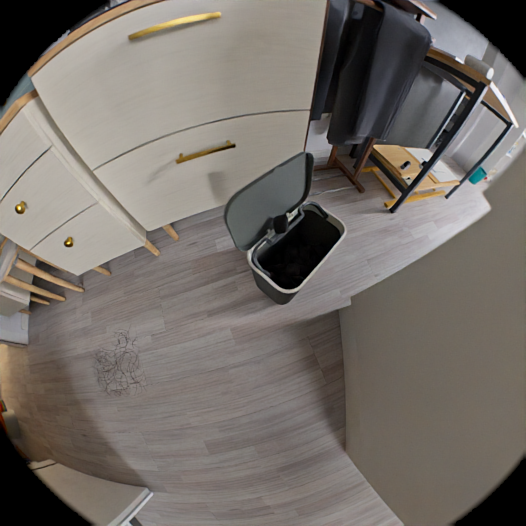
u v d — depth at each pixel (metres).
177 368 0.541
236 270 0.695
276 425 0.476
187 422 0.462
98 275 0.666
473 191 1.079
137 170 0.346
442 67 0.221
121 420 0.426
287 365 0.562
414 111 0.691
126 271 0.680
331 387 0.530
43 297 0.589
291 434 0.462
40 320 0.533
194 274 0.684
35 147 0.117
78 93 0.118
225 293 0.658
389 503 0.140
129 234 0.474
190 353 0.566
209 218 0.793
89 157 0.245
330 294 0.664
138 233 0.515
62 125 0.145
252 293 0.661
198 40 0.149
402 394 0.257
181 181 0.441
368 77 0.287
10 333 0.335
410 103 0.635
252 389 0.527
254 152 0.447
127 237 0.480
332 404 0.505
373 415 0.334
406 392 0.247
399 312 0.307
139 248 0.727
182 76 0.205
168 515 0.234
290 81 0.280
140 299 0.633
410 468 0.156
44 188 0.196
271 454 0.428
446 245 0.195
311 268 0.628
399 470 0.178
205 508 0.291
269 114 0.351
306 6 0.111
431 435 0.153
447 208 0.913
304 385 0.535
